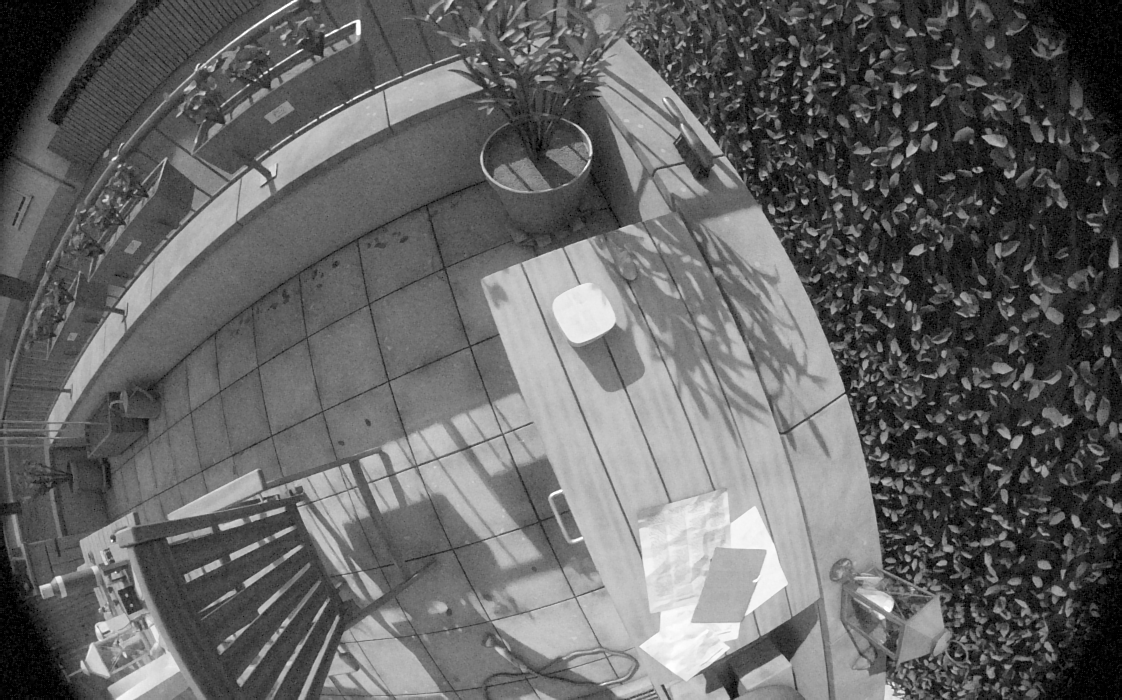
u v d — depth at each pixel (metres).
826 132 0.527
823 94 0.475
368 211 1.167
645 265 0.681
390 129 0.831
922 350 0.496
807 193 0.709
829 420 0.690
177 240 0.777
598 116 0.979
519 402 1.192
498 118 1.006
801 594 0.572
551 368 0.650
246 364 1.205
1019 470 0.281
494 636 1.052
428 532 1.117
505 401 1.192
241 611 0.273
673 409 0.639
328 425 1.171
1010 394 0.305
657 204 0.914
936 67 0.208
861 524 0.647
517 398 1.194
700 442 0.629
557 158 0.929
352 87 0.580
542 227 1.134
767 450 0.626
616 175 1.094
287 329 1.229
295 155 0.811
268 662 0.256
